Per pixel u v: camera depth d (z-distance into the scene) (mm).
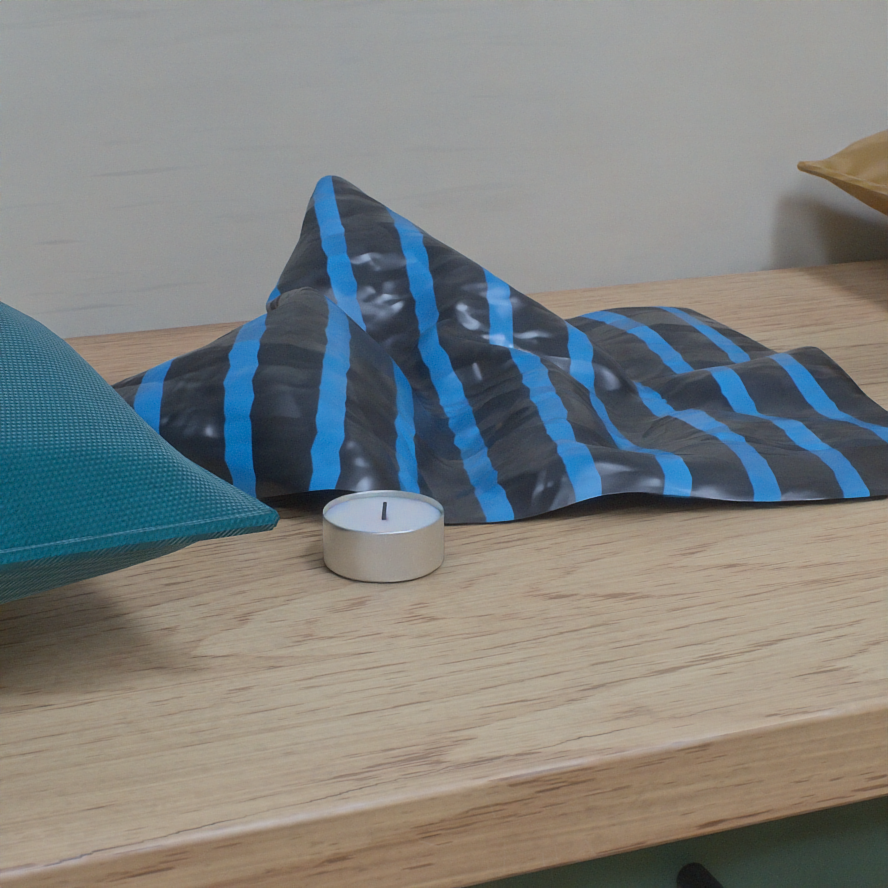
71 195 841
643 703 492
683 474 626
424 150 898
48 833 428
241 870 434
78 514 464
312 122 873
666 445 662
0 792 446
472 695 496
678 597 559
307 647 525
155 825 432
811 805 494
